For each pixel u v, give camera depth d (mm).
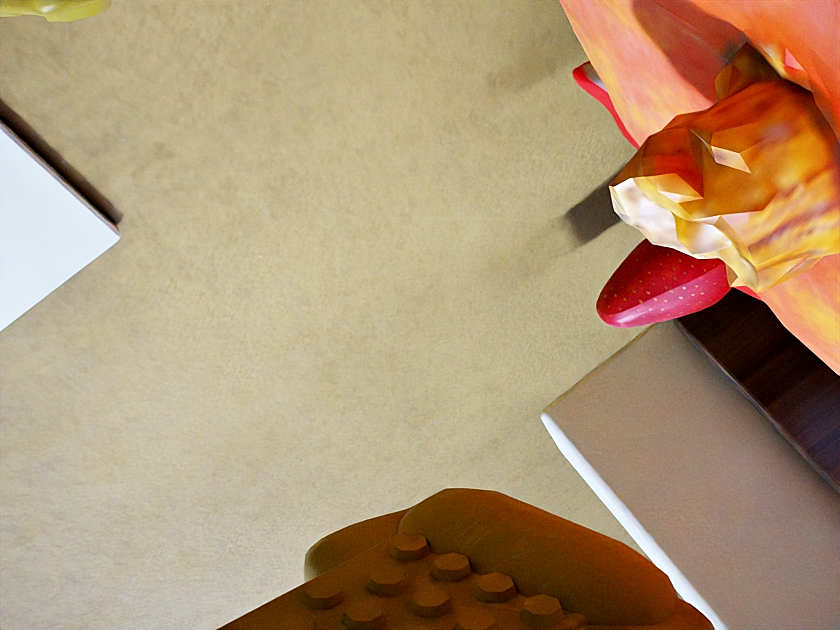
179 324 363
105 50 268
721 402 405
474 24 341
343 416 475
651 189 138
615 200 145
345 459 506
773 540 380
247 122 314
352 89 330
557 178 436
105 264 322
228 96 303
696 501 393
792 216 136
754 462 393
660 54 158
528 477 670
